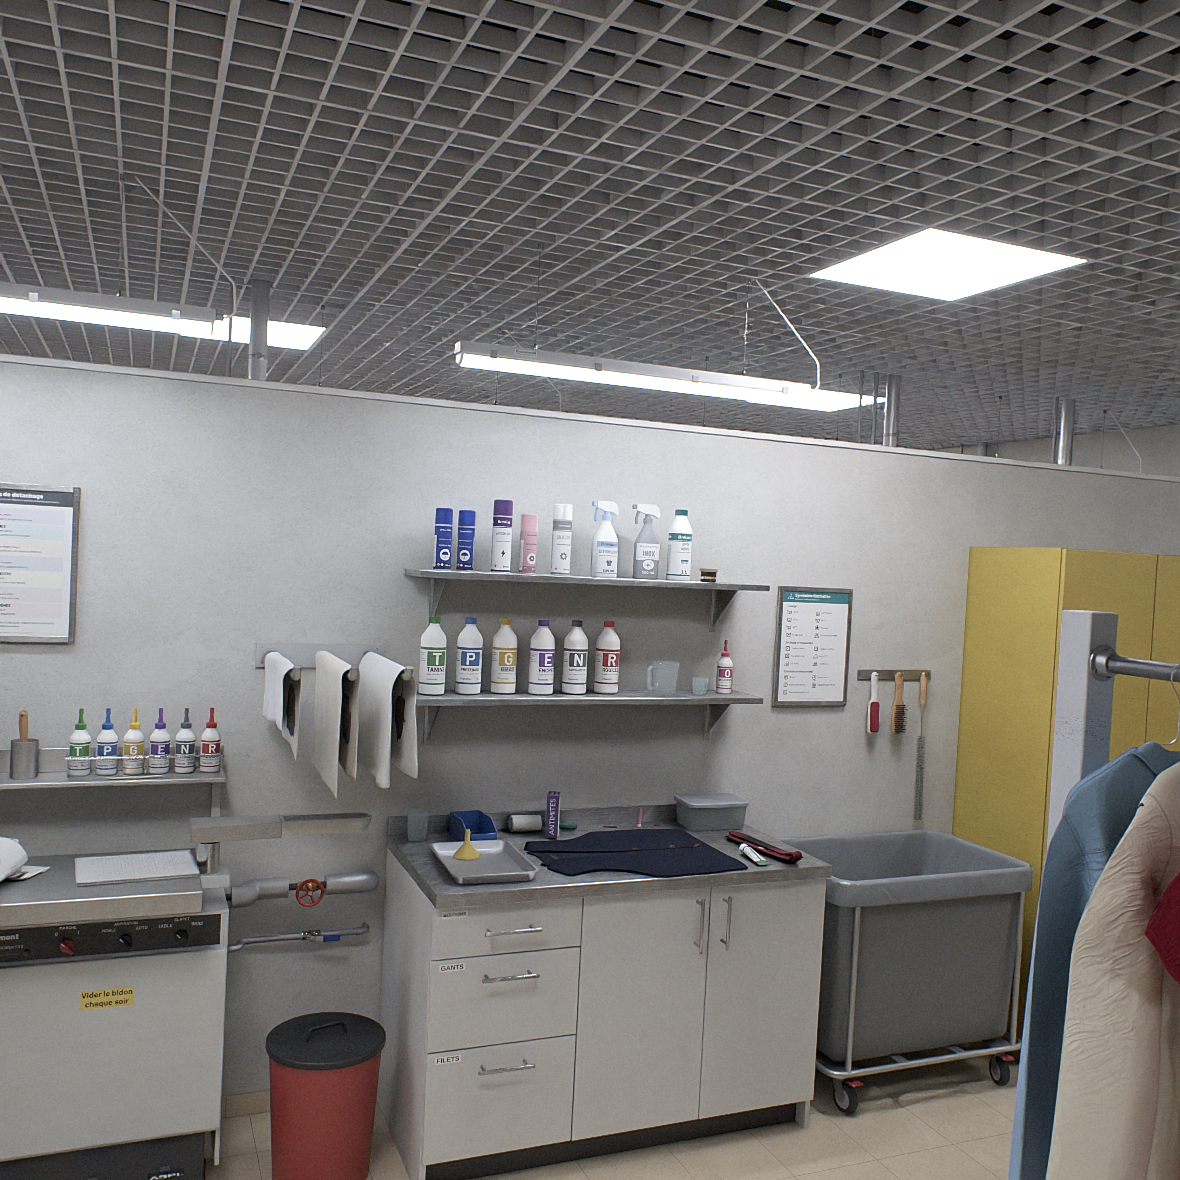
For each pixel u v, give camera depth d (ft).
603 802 12.653
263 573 11.071
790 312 13.124
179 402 10.688
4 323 16.279
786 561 13.446
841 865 13.695
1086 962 4.520
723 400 20.259
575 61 6.640
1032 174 8.175
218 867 9.834
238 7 6.176
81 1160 9.375
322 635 11.328
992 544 14.678
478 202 9.576
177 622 10.779
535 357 10.504
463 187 9.185
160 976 9.481
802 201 8.973
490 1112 10.099
